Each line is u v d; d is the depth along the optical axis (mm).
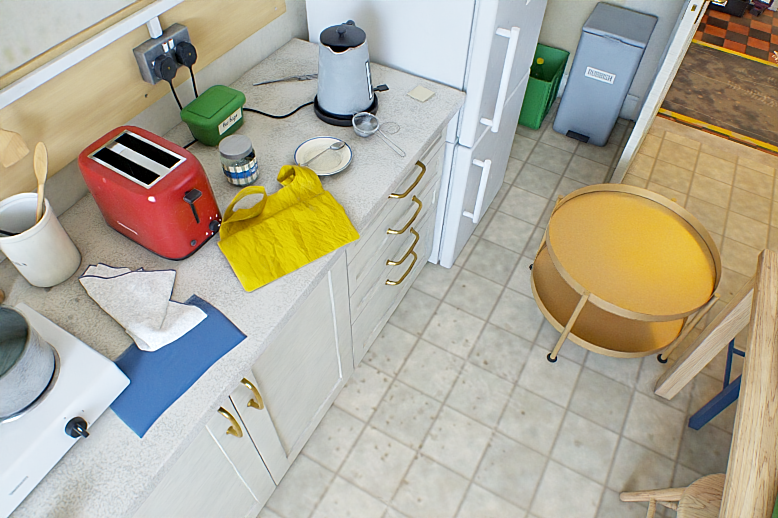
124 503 828
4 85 980
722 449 1804
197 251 1157
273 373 1249
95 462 867
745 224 2489
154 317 1011
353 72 1341
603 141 2791
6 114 1006
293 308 1087
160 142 1093
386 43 1599
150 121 1356
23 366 796
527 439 1820
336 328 1496
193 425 914
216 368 982
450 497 1695
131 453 879
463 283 2234
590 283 1754
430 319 2119
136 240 1144
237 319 1050
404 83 1577
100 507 823
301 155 1337
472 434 1828
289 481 1715
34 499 826
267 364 1199
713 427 1854
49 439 828
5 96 975
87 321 1038
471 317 2129
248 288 1091
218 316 1053
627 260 1820
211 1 1354
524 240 2392
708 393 1937
